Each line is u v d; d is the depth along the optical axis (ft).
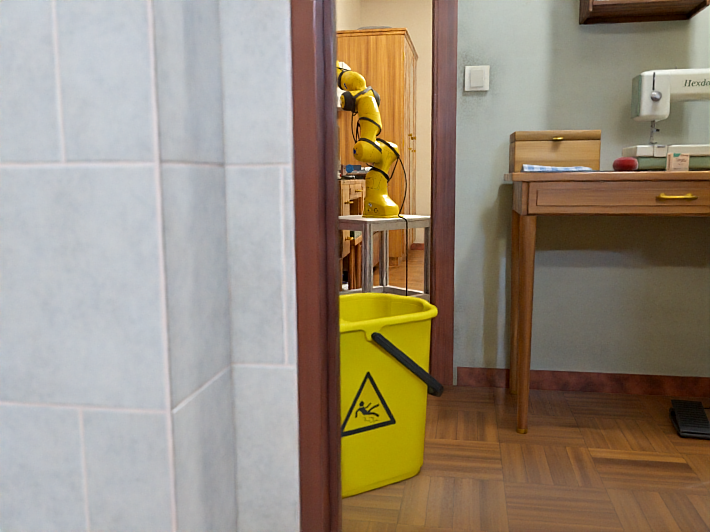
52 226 2.178
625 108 6.996
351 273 12.560
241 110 2.619
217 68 2.558
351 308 5.922
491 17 7.105
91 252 2.166
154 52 2.045
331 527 2.952
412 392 5.191
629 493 5.057
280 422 2.770
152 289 2.146
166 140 2.137
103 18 2.051
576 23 6.967
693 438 6.104
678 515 4.725
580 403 7.064
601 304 7.309
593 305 7.326
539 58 7.077
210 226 2.513
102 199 2.134
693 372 7.238
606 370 7.396
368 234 10.138
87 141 2.116
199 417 2.437
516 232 7.105
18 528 2.361
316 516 2.814
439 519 4.692
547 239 7.315
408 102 18.680
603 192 5.737
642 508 4.828
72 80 2.097
